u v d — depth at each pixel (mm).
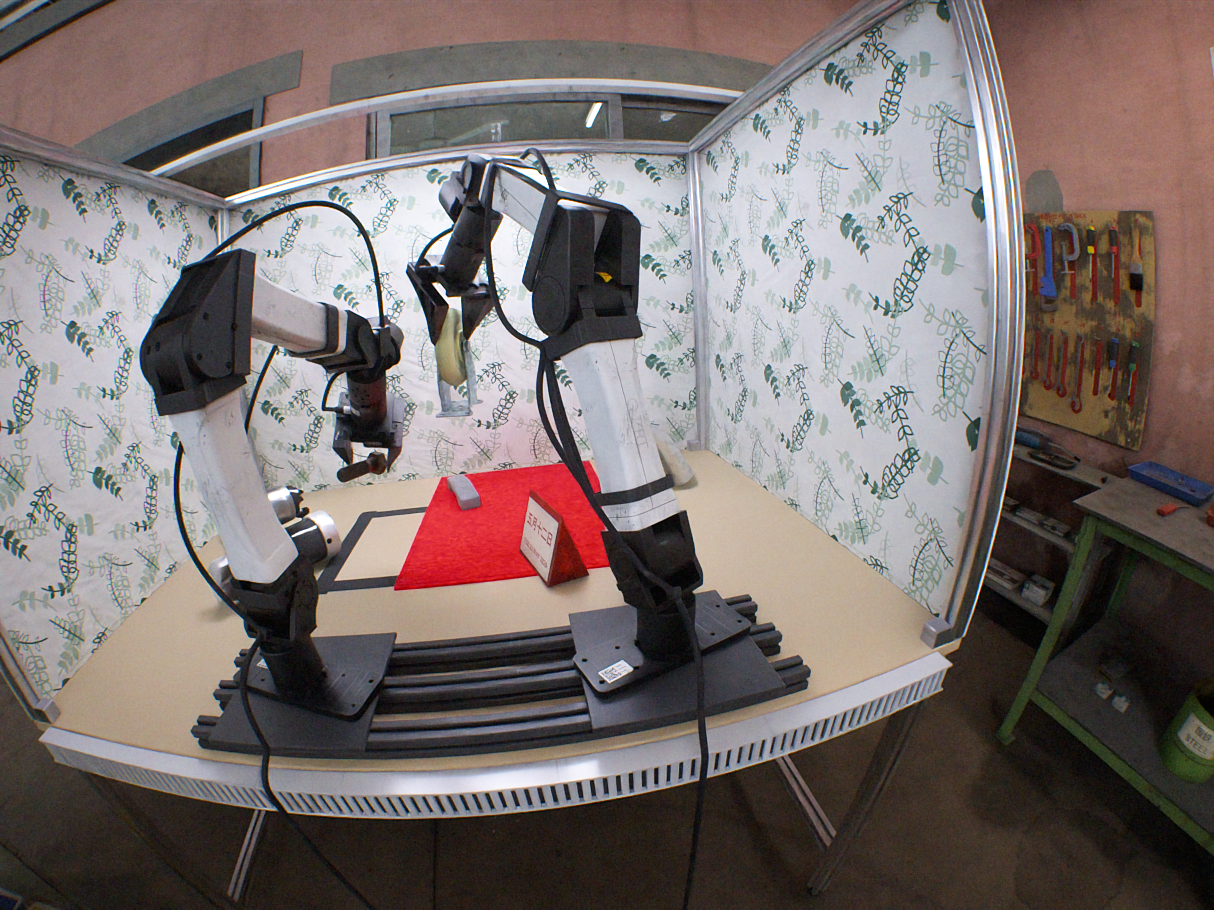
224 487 340
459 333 705
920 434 564
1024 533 1590
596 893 837
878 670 477
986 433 425
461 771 393
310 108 976
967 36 278
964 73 324
